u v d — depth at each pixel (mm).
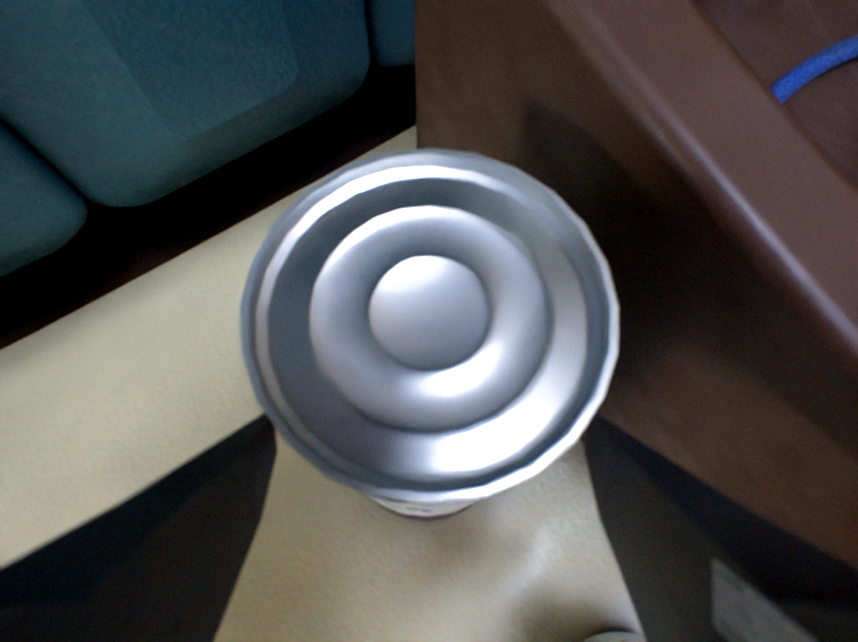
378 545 267
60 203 280
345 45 297
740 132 125
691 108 125
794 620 67
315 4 262
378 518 271
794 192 123
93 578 72
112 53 221
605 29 128
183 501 88
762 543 79
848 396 121
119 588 74
